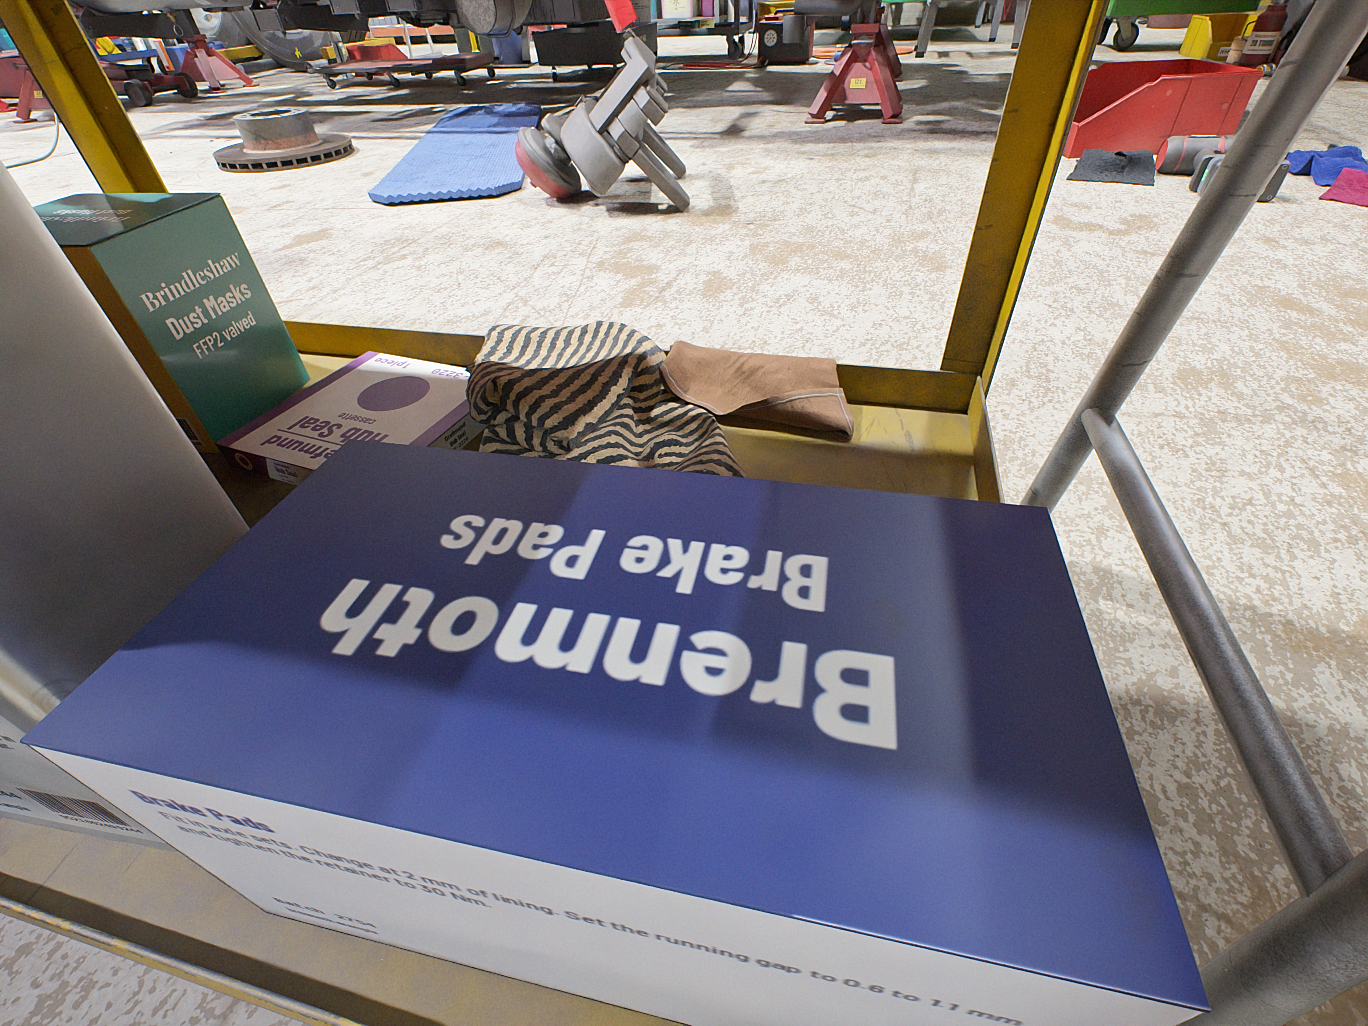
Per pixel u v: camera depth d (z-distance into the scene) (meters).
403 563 0.218
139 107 3.383
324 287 1.199
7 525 0.190
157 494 0.235
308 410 0.532
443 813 0.151
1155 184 1.490
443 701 0.175
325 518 0.238
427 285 1.184
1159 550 0.342
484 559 0.218
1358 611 0.523
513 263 1.257
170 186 1.908
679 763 0.159
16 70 3.480
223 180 1.940
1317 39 0.290
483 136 2.217
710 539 0.221
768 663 0.180
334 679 0.182
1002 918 0.130
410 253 1.331
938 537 0.217
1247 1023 0.244
